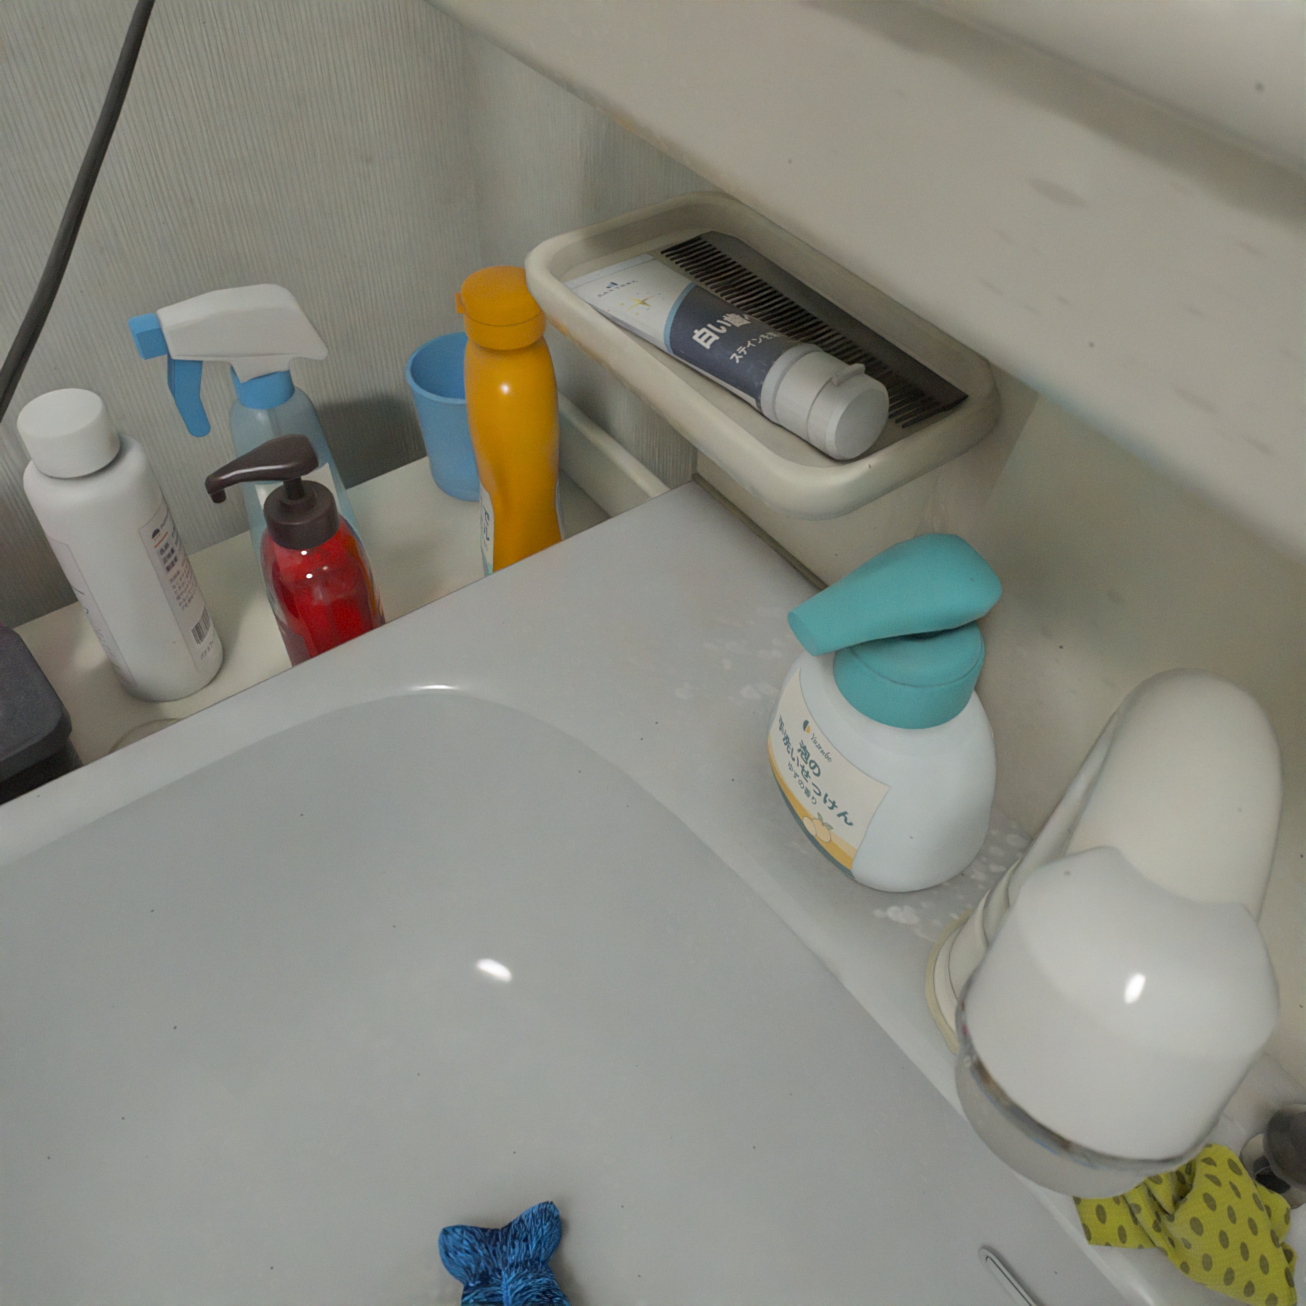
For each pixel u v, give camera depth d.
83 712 0.609
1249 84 0.126
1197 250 0.152
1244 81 0.126
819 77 0.195
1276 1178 0.364
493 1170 0.505
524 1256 0.458
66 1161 0.478
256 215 0.634
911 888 0.417
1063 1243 0.365
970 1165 0.391
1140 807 0.210
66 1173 0.477
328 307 0.698
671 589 0.541
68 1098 0.481
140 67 0.551
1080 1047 0.188
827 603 0.353
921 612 0.350
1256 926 0.195
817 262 0.438
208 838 0.487
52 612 0.657
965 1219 0.403
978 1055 0.208
